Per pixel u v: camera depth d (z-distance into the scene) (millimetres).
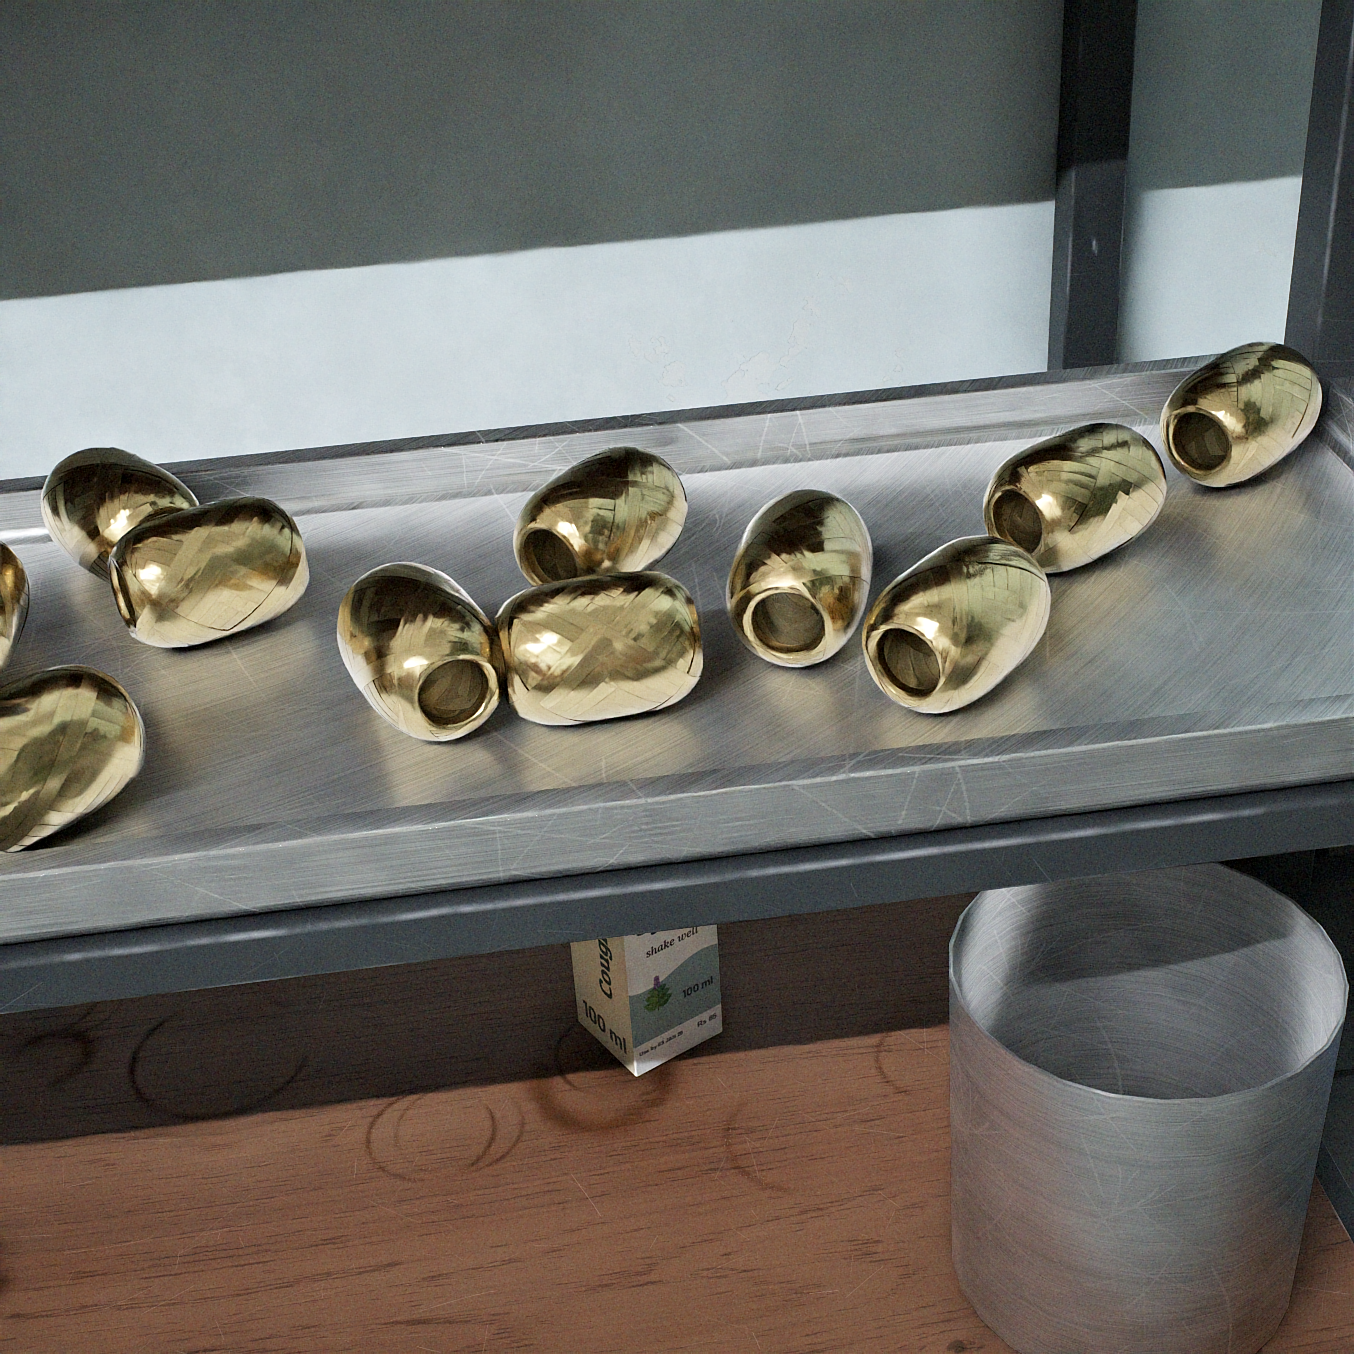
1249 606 664
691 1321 831
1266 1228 754
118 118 993
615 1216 883
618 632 600
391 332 1069
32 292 1032
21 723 563
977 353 1120
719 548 719
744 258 1073
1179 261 1107
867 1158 904
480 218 1043
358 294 1056
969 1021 747
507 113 1016
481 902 561
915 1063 954
